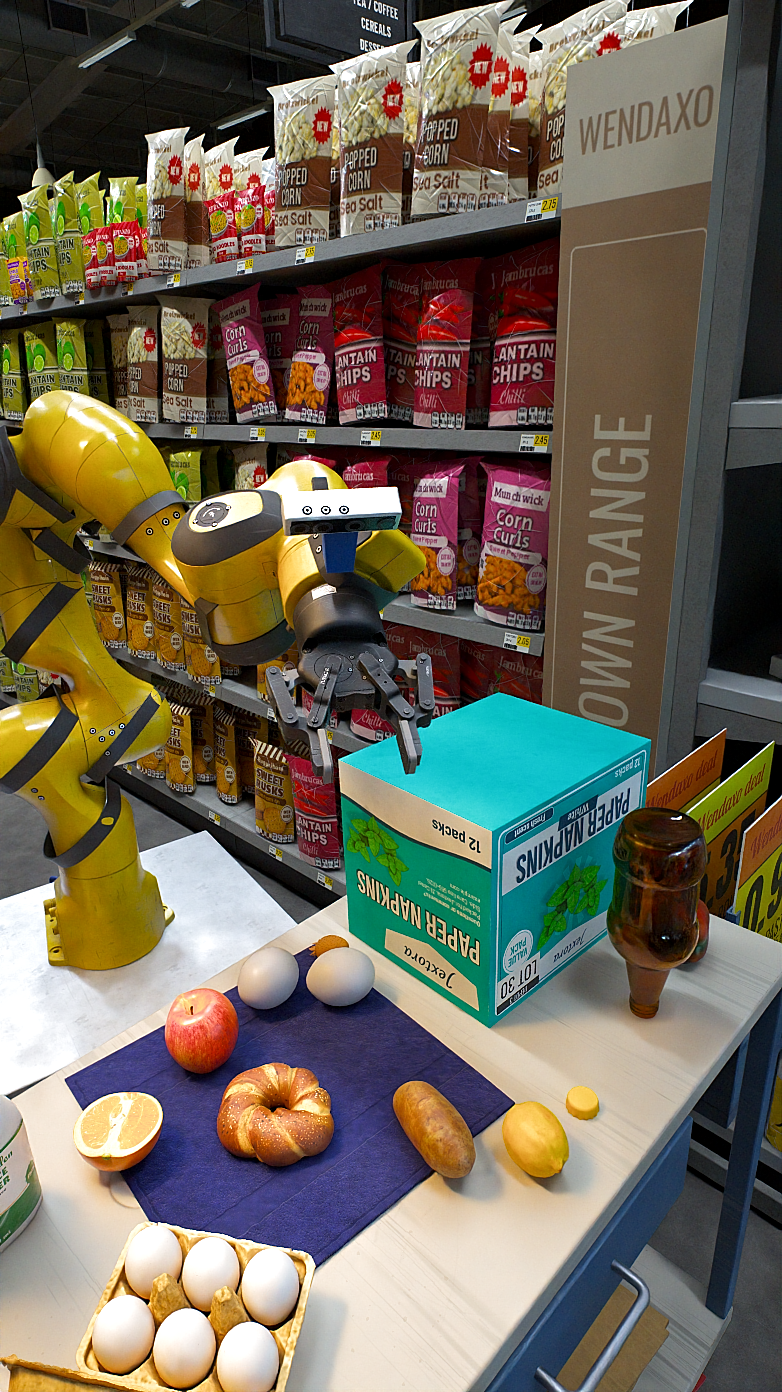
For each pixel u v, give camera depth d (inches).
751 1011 35.93
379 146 66.81
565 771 36.44
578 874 37.48
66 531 41.73
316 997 36.31
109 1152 28.56
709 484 50.06
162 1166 29.74
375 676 25.71
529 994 37.24
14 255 121.42
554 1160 27.99
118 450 33.84
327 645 26.60
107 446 33.70
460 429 69.16
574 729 40.59
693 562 52.15
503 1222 27.47
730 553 57.20
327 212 74.53
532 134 68.29
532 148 68.56
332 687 25.29
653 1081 32.61
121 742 42.29
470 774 36.53
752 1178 44.44
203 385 93.22
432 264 68.04
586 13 59.62
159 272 97.08
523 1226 27.32
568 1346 27.92
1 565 41.13
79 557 42.05
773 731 51.77
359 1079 33.05
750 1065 41.84
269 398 86.13
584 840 37.08
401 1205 28.18
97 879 44.11
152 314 96.12
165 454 102.44
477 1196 28.37
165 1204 28.36
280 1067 32.17
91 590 123.57
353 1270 26.20
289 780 99.18
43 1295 25.86
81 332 107.44
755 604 62.88
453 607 73.11
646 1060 33.60
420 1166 29.33
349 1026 35.77
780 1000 39.62
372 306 73.34
